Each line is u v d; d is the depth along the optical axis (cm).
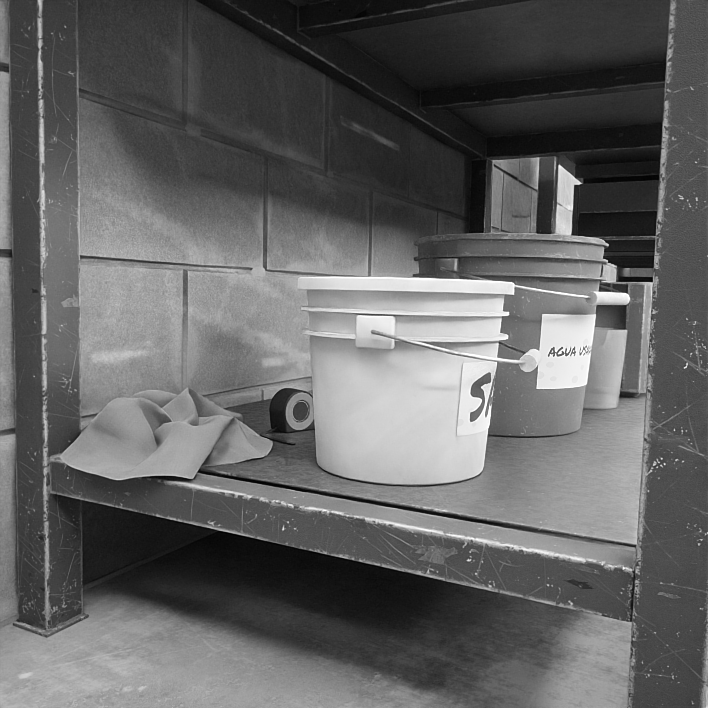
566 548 52.7
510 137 202.0
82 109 85.0
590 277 91.3
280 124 121.9
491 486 68.3
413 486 67.6
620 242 228.0
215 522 66.2
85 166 85.8
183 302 103.6
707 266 45.2
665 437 47.0
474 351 67.5
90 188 86.7
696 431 46.1
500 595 91.4
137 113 93.4
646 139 185.4
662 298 46.6
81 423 88.0
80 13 83.9
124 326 92.9
